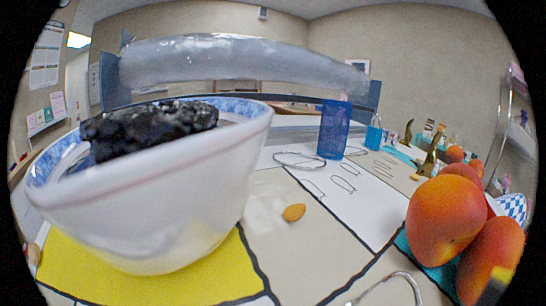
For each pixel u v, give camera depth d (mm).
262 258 83
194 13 1459
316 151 241
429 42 718
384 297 51
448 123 861
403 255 75
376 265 73
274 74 328
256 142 53
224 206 53
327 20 1919
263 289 64
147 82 219
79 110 1555
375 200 137
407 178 183
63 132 453
